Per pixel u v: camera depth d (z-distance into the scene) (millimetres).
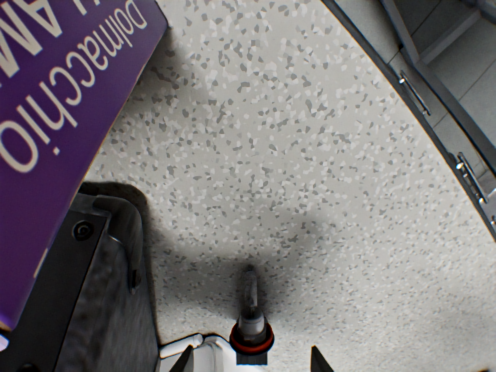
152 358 216
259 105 135
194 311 226
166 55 123
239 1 111
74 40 62
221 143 146
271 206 166
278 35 117
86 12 70
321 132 141
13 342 93
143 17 97
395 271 196
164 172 156
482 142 558
